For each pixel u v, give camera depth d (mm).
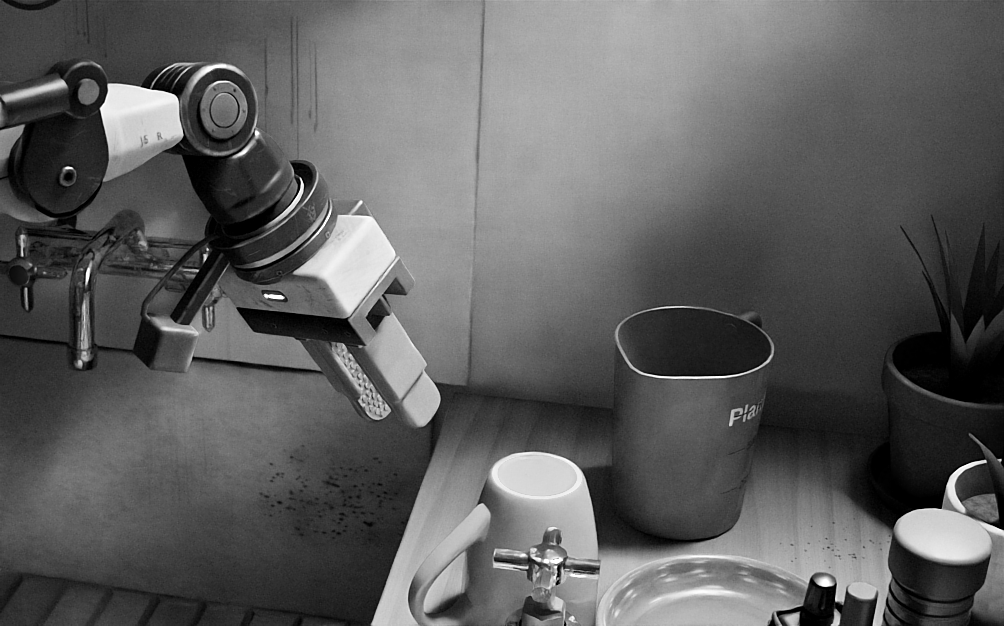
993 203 1158
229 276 819
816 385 1243
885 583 1035
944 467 1081
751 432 1055
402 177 1202
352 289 782
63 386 1336
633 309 1239
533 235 1225
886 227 1179
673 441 1034
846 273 1200
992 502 1002
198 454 1344
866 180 1166
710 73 1150
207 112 736
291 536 1366
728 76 1149
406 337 843
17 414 1356
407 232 1220
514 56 1167
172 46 1184
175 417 1332
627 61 1156
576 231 1219
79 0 1179
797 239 1194
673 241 1210
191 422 1331
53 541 1410
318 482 1337
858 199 1173
